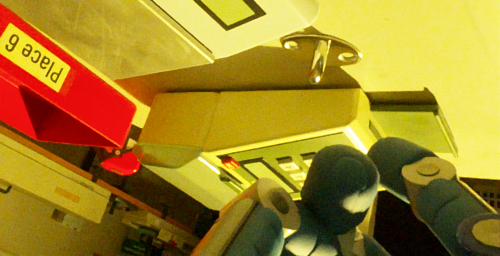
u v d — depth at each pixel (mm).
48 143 2660
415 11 244
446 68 276
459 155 366
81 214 2093
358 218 134
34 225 2540
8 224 2437
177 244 2488
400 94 318
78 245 2722
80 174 2138
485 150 345
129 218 2491
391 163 157
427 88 301
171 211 3295
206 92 414
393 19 255
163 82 444
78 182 2114
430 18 244
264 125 352
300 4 249
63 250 2649
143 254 2821
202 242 111
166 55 309
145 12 269
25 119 621
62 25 324
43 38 440
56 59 449
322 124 321
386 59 289
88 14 296
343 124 312
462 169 385
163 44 297
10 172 1878
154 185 3207
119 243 2936
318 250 134
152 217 2409
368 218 1325
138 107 533
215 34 280
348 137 322
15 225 2463
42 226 2573
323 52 286
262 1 249
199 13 267
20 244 2471
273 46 321
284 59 331
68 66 459
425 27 252
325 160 134
